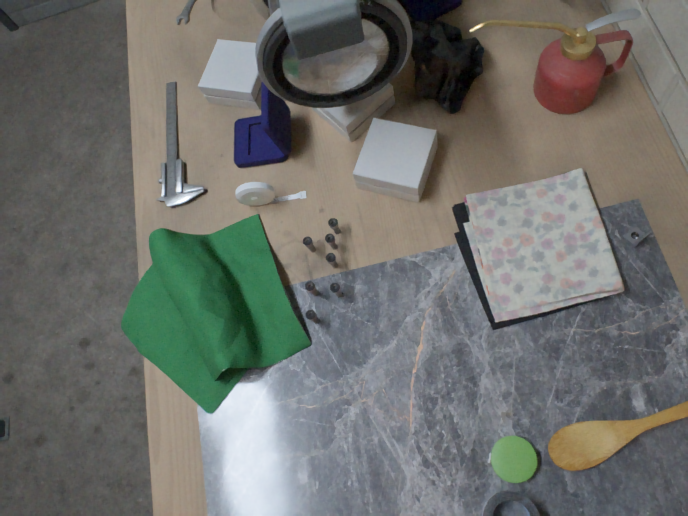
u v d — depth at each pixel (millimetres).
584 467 597
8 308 1875
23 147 2116
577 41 669
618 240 680
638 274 661
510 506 601
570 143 737
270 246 765
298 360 701
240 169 818
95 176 2002
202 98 878
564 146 737
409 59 831
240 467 668
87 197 1975
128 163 1994
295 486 649
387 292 711
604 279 648
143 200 830
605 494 588
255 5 704
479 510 605
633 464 593
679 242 667
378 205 757
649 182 699
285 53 610
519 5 830
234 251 760
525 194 719
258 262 739
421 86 783
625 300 654
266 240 761
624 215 689
